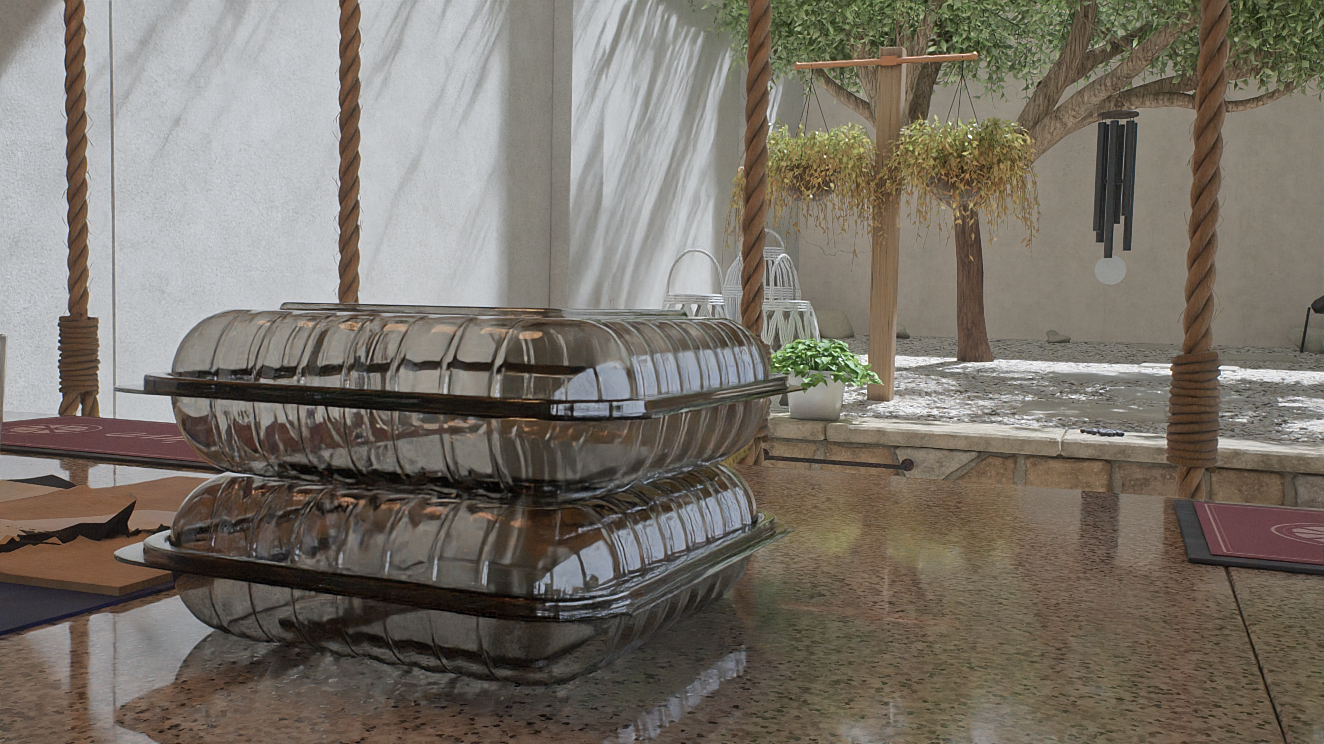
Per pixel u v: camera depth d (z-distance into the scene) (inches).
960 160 167.04
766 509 31.74
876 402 179.45
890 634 19.98
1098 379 213.71
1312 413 171.07
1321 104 294.80
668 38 243.39
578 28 196.86
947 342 306.13
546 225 196.84
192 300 124.05
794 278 161.23
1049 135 238.88
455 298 171.52
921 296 332.01
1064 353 273.90
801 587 23.12
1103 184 226.32
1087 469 128.06
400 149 157.34
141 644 18.56
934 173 168.24
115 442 41.34
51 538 24.39
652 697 16.53
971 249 251.91
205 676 17.08
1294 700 17.19
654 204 240.22
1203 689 17.55
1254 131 300.29
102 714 15.51
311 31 139.82
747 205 48.13
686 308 158.31
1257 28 208.89
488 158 178.51
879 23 230.83
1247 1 207.45
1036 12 251.22
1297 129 296.89
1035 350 283.14
